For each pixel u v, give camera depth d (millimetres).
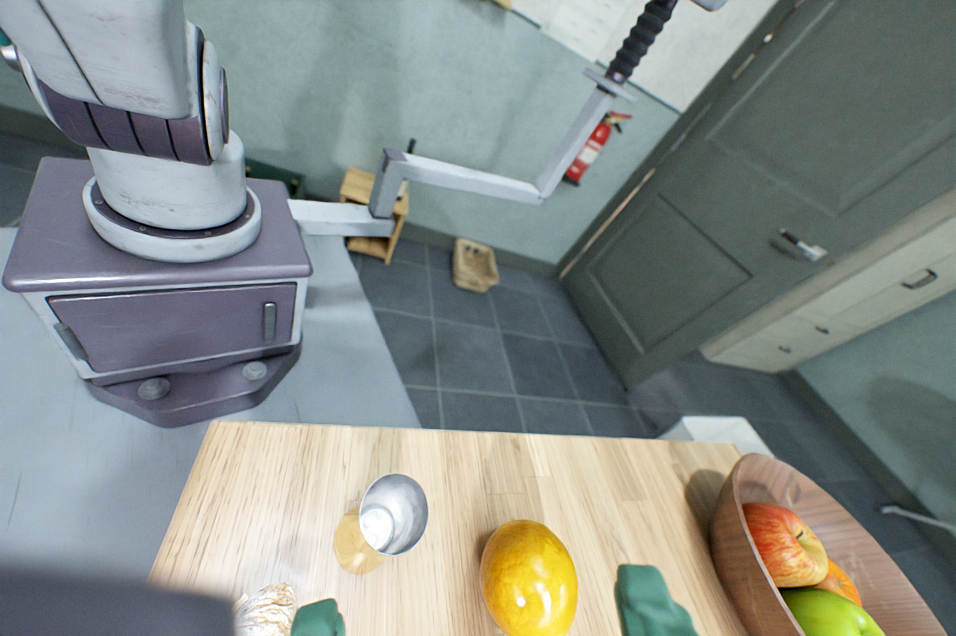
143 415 352
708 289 1570
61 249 243
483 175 459
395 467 281
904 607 327
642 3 1323
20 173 1280
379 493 214
